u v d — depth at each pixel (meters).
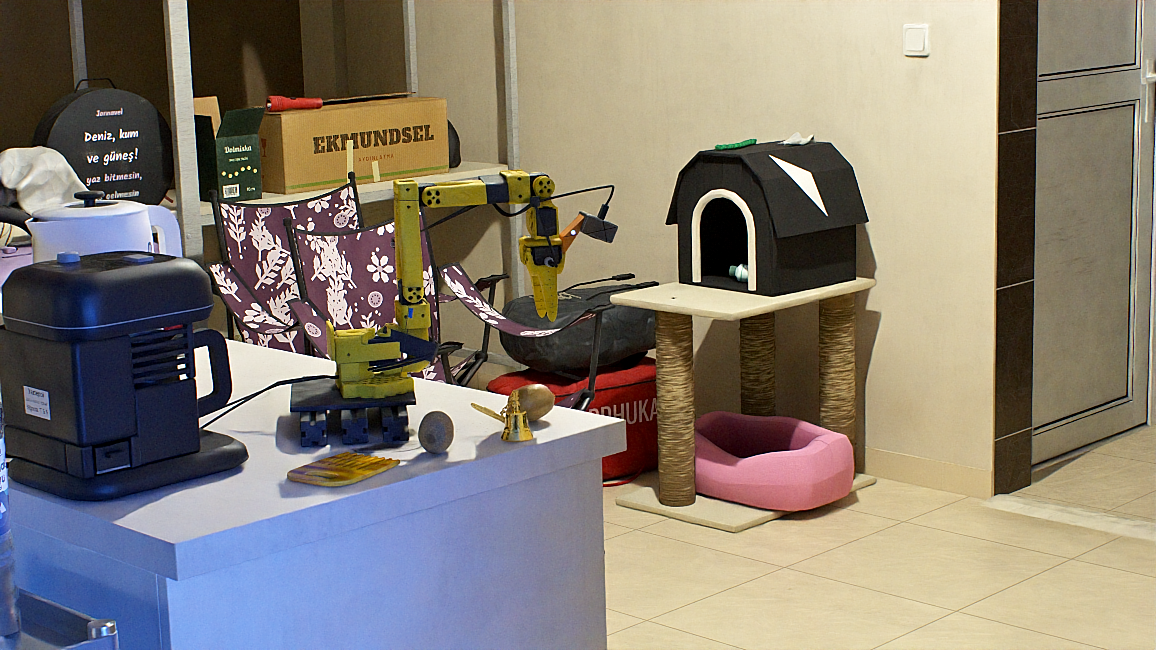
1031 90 5.020
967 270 5.048
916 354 5.203
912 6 5.042
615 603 4.393
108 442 2.062
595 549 2.339
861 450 5.380
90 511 2.002
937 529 4.871
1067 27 5.297
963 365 5.103
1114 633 4.113
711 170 5.059
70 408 2.006
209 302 2.099
